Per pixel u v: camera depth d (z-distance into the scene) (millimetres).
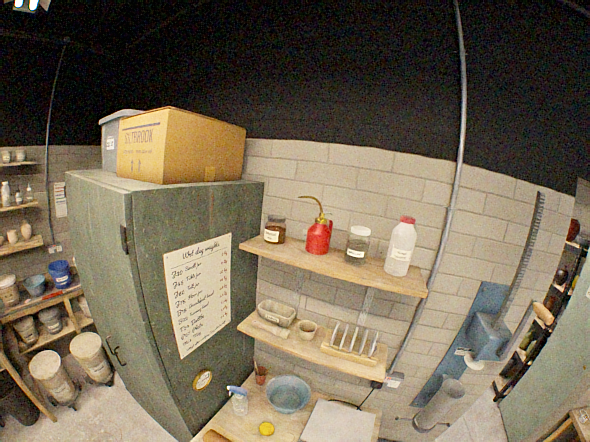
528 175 447
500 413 921
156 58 1047
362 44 601
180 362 525
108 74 1224
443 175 580
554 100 339
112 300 500
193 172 566
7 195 603
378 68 600
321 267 581
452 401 485
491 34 395
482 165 519
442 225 603
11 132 595
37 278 897
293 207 804
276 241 703
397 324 704
